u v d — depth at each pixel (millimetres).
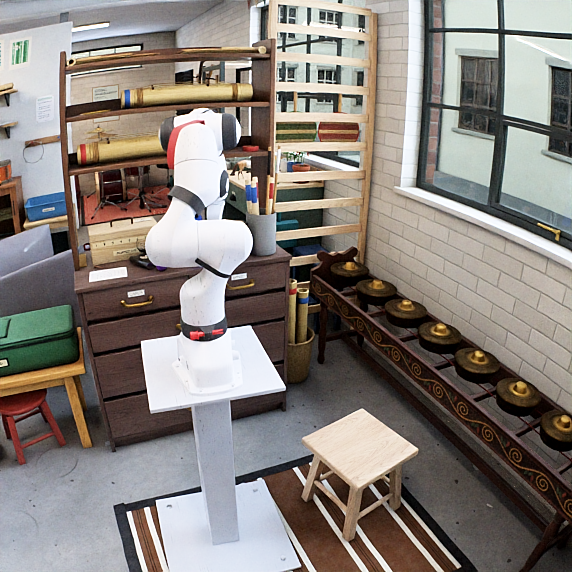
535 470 1291
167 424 2050
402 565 1507
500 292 1819
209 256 1074
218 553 1542
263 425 2208
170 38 6144
